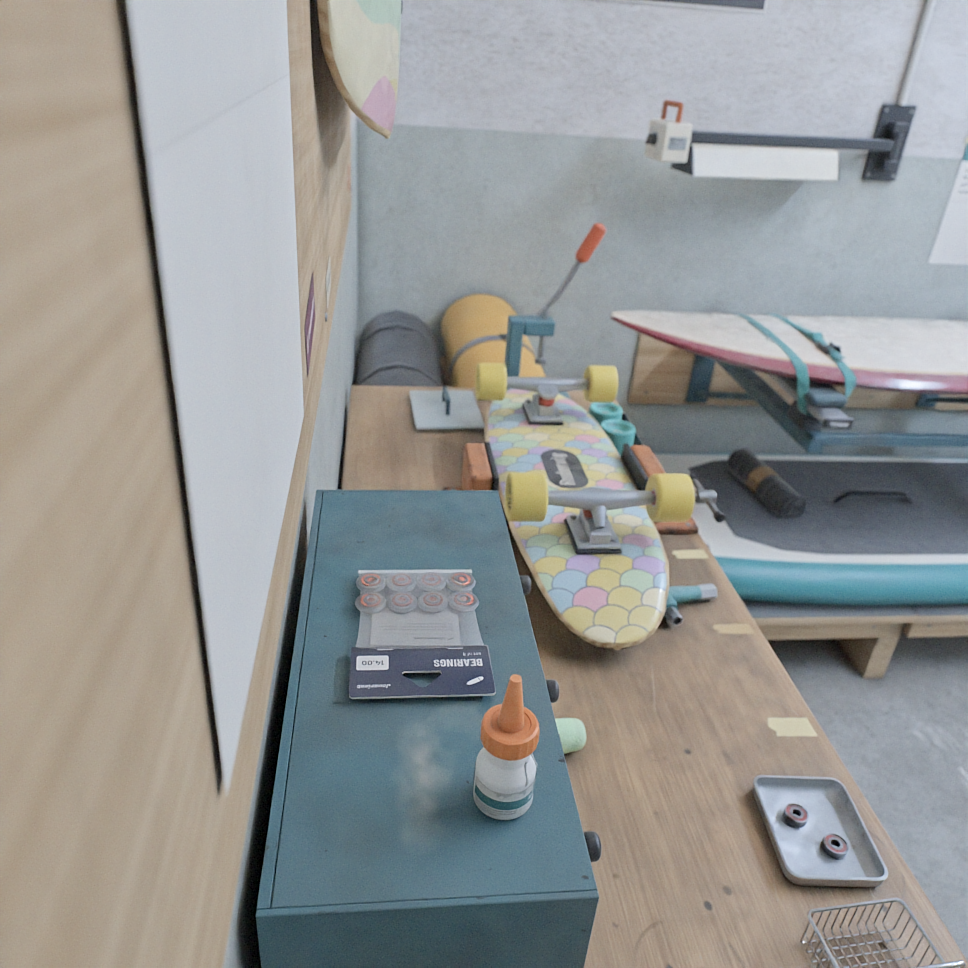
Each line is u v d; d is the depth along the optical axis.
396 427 1.452
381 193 2.228
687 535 1.195
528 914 0.395
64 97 0.132
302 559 0.697
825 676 2.302
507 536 0.674
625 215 2.326
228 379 0.262
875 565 2.095
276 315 0.383
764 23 2.123
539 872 0.404
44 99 0.124
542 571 0.970
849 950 0.653
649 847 0.725
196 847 0.233
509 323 1.498
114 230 0.157
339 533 0.661
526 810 0.430
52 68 0.127
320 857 0.403
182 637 0.214
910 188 2.375
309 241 0.589
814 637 2.170
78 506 0.139
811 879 0.691
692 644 0.976
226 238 0.257
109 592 0.156
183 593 0.215
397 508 0.701
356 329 2.260
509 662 0.538
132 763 0.171
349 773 0.450
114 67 0.157
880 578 2.071
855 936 0.664
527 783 0.418
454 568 0.628
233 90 0.268
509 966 0.415
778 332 2.041
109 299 0.155
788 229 2.396
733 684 0.919
